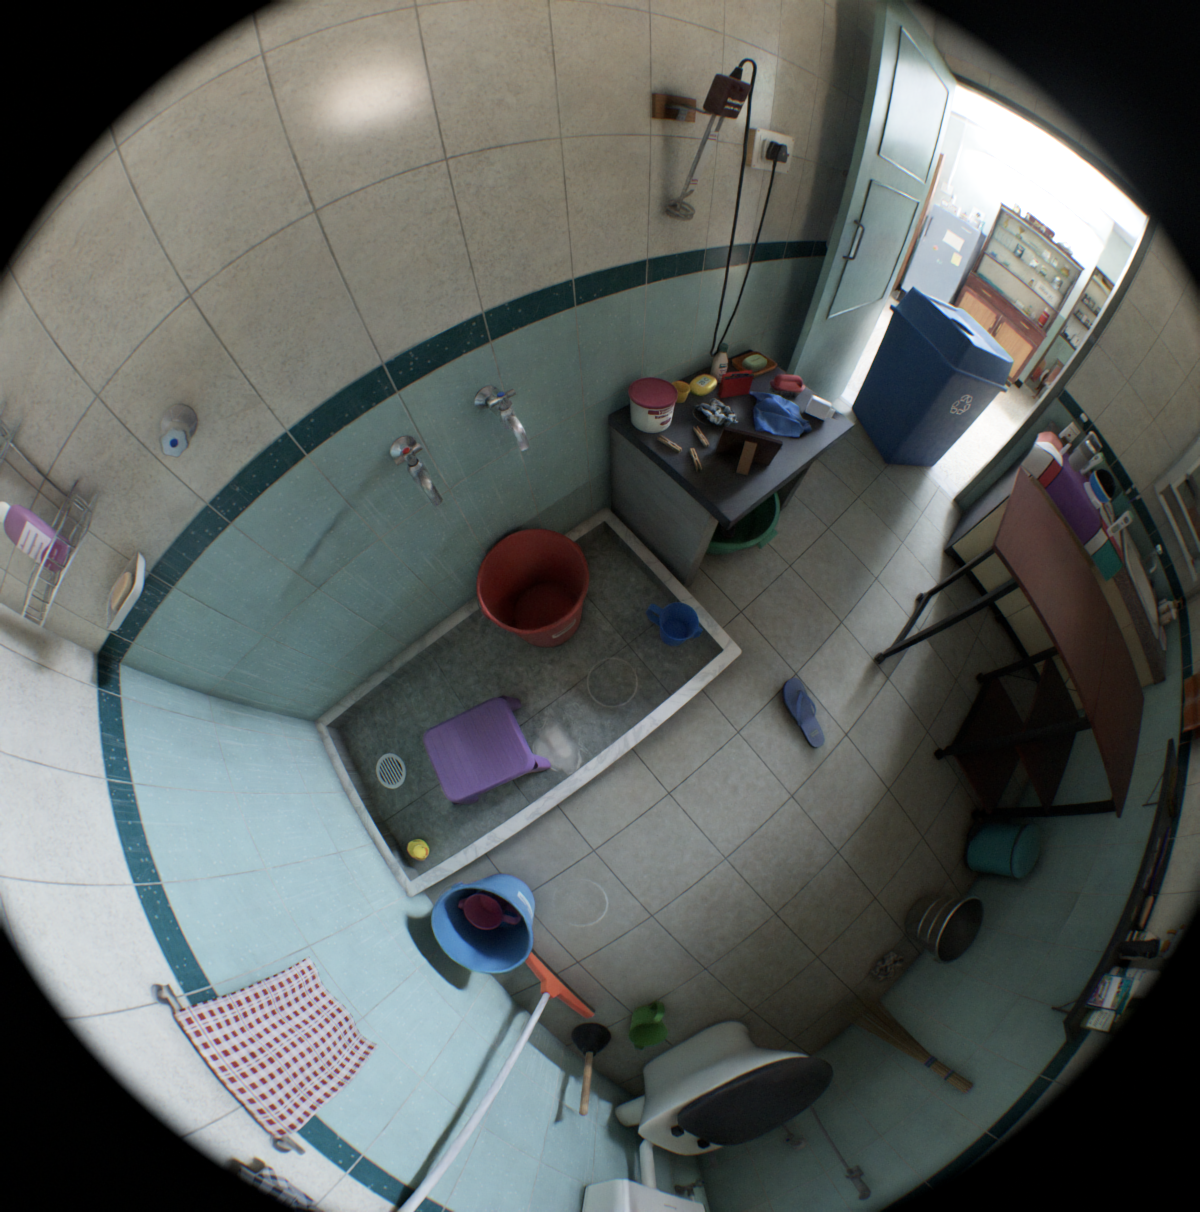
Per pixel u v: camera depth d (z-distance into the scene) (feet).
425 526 2.957
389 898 2.757
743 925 3.069
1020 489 2.143
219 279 0.729
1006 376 2.996
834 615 4.359
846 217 1.910
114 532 0.979
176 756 1.546
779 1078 1.287
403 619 3.657
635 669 4.118
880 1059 1.334
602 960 3.001
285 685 2.988
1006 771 2.978
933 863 2.996
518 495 3.454
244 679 2.513
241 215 0.571
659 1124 1.207
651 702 3.978
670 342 3.015
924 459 5.078
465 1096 1.138
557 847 3.536
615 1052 2.429
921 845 3.133
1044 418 2.637
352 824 3.152
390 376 1.810
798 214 2.234
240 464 1.482
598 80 0.765
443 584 3.702
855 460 5.324
